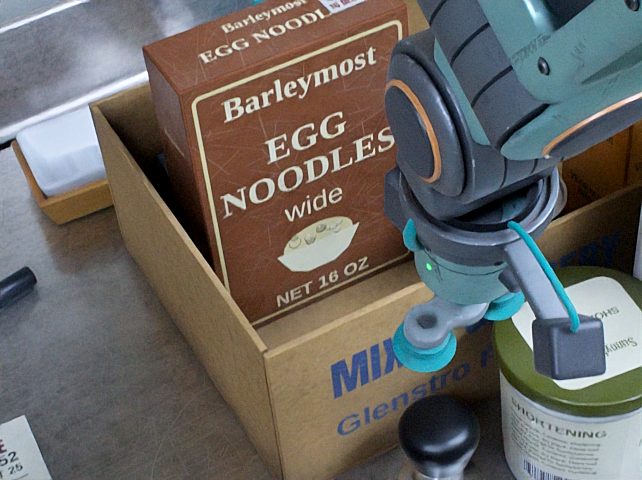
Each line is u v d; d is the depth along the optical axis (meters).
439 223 0.566
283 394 0.821
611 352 0.805
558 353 0.530
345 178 0.950
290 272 0.983
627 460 0.835
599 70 0.390
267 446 0.890
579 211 0.860
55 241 1.101
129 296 1.048
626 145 0.900
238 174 0.896
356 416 0.873
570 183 0.992
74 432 0.954
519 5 0.385
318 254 0.986
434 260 0.600
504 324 0.828
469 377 0.912
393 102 0.513
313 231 0.968
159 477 0.919
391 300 0.818
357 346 0.828
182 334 1.013
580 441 0.812
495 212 0.598
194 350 0.995
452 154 0.495
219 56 0.854
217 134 0.865
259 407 0.863
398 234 1.017
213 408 0.959
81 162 1.137
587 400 0.780
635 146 0.901
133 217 1.003
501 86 0.424
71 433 0.953
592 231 0.878
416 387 0.887
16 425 0.961
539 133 0.424
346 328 0.811
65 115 1.141
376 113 0.925
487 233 0.563
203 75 0.841
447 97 0.488
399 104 0.508
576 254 0.885
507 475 0.897
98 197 1.104
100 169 1.087
